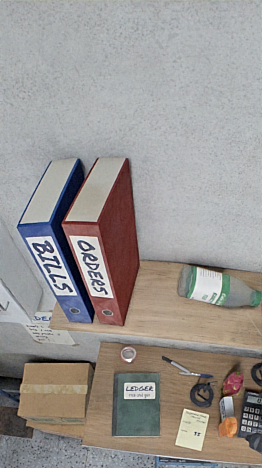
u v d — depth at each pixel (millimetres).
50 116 368
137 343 1254
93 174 417
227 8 199
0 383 2037
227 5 195
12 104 338
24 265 763
